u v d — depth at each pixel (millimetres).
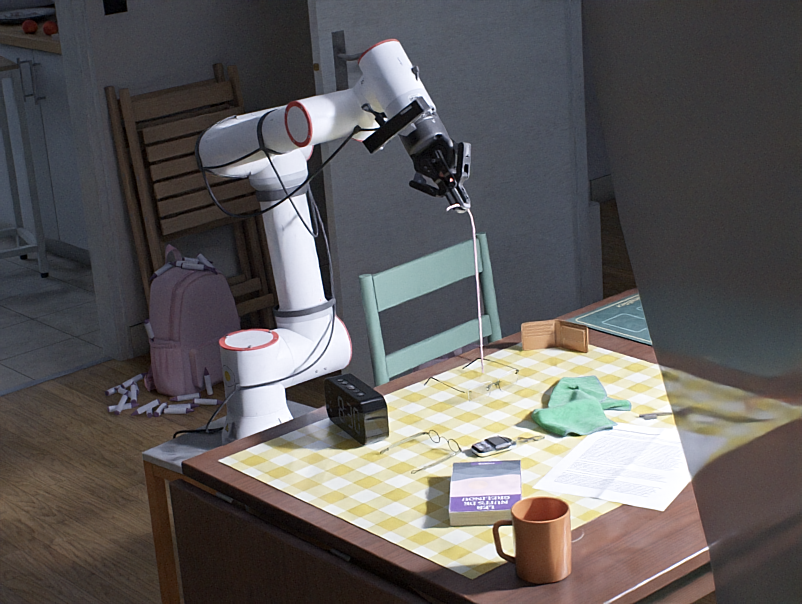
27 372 5374
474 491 2505
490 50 4874
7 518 4333
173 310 4996
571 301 5294
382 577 2539
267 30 5547
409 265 3389
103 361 5413
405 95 2760
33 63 6242
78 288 6200
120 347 5398
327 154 4610
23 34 6279
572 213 5215
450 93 4817
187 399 5033
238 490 2635
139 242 5261
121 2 5147
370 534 2449
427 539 2418
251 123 2963
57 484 4516
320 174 5815
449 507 2458
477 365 3073
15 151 6546
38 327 5800
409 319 4903
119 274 5334
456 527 2448
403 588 2503
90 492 4451
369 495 2573
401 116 2697
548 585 2264
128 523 4253
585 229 5349
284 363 3216
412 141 2749
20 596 3918
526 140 5034
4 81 6461
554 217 5172
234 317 5164
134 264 5379
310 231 3045
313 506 2553
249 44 5510
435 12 4722
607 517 2446
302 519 2515
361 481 2625
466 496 2490
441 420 2836
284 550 2519
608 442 2698
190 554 2753
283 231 3228
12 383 5287
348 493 2586
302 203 3239
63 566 4050
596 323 3238
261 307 5488
